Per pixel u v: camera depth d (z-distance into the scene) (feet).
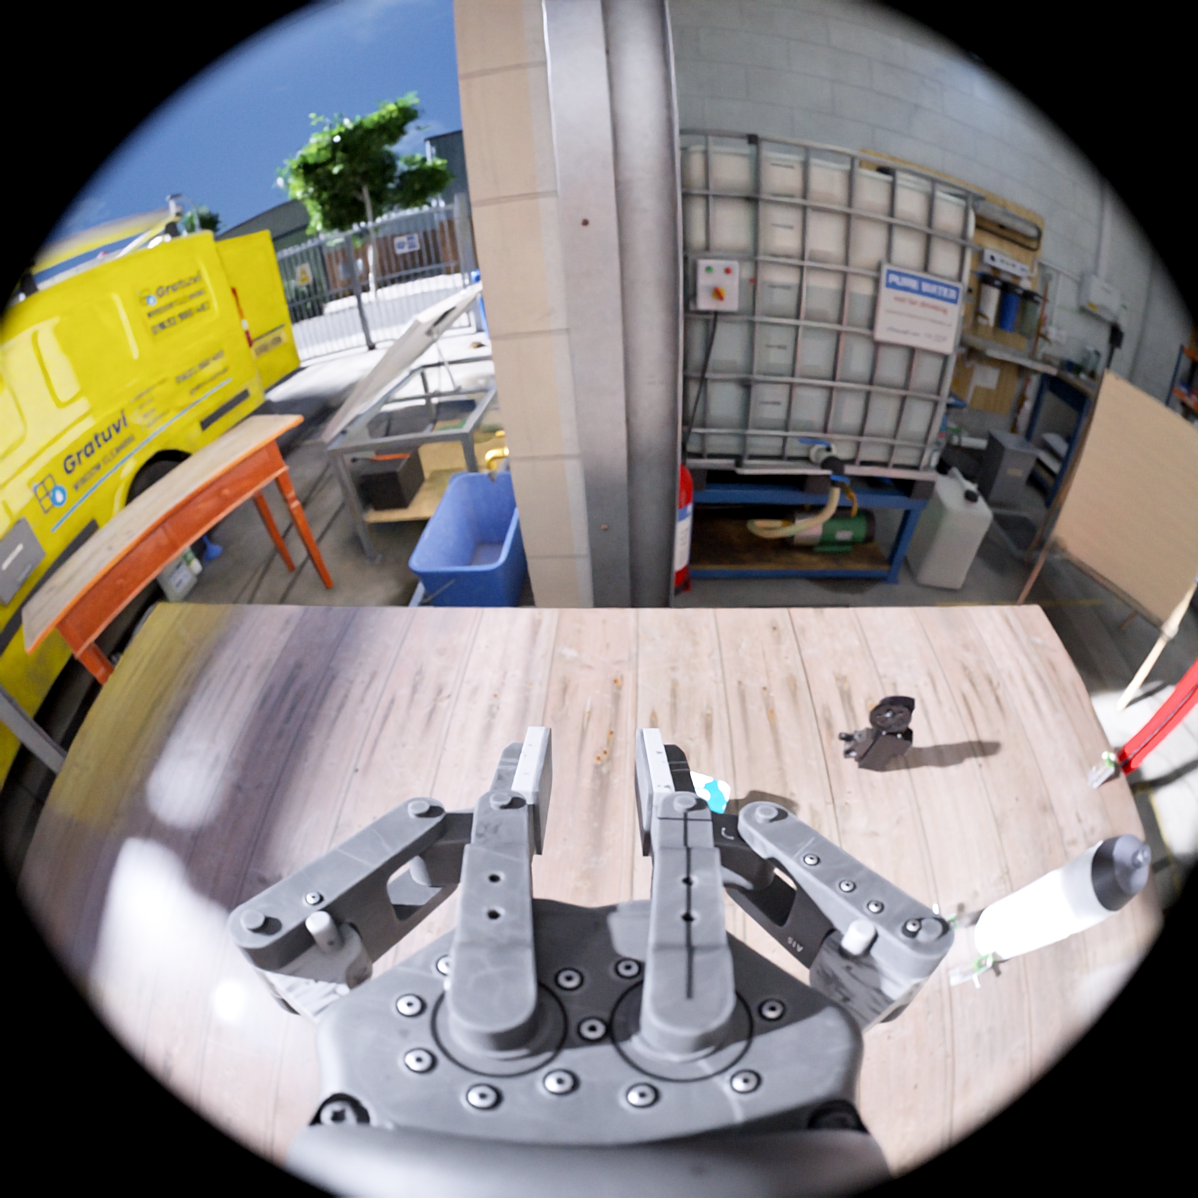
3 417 2.692
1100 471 3.627
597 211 1.808
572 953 0.214
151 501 4.140
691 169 3.106
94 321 4.081
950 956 1.063
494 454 3.554
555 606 3.592
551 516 3.055
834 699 1.963
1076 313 5.596
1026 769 1.524
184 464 4.827
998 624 2.164
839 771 1.711
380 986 0.175
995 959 0.955
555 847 1.594
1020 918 0.873
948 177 4.690
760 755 1.809
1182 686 1.605
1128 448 3.201
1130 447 3.173
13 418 2.900
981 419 7.922
